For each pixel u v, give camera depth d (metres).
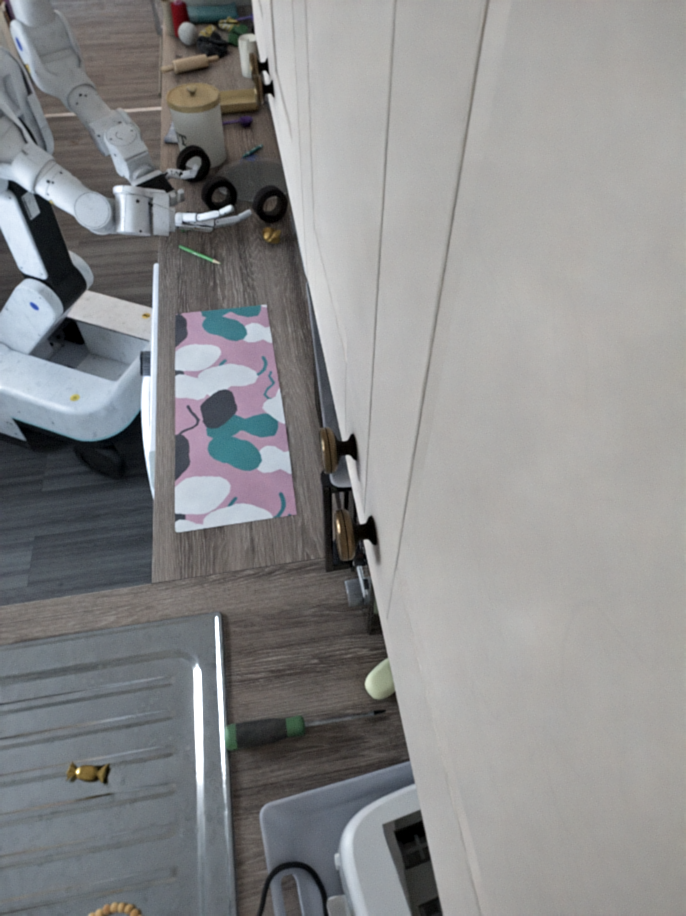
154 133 3.657
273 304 1.337
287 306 1.333
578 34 0.112
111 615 0.910
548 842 0.183
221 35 2.235
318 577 0.949
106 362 2.195
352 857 0.571
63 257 1.748
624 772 0.132
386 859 0.570
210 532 0.995
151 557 1.975
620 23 0.100
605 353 0.117
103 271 2.860
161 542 0.984
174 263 1.421
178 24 2.174
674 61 0.089
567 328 0.131
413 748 0.398
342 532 0.422
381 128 0.257
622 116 0.103
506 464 0.176
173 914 0.701
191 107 1.538
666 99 0.092
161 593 0.931
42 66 1.486
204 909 0.701
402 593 0.361
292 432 1.122
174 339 1.268
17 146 1.270
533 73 0.131
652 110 0.095
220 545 0.981
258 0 0.962
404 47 0.209
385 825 0.586
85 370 2.170
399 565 0.366
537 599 0.167
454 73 0.166
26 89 1.462
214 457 1.085
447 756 0.305
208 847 0.735
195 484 1.050
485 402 0.187
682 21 0.087
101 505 2.092
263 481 1.055
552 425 0.144
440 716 0.314
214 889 0.710
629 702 0.126
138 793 0.773
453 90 0.168
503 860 0.234
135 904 0.707
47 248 1.678
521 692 0.189
